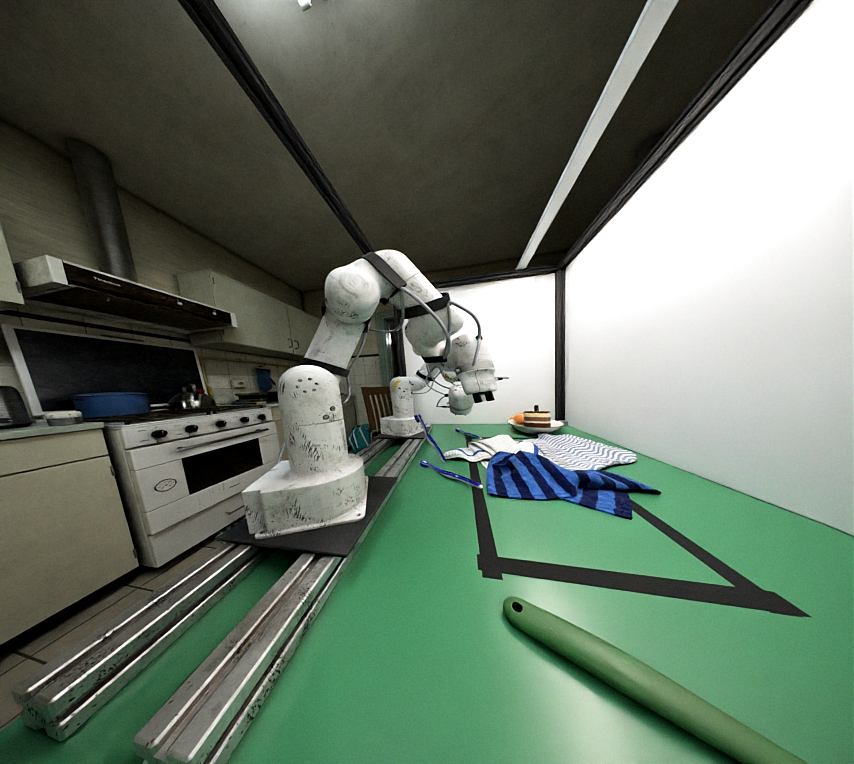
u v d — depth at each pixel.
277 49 0.696
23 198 0.872
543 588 0.199
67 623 0.658
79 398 0.851
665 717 0.117
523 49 0.719
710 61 0.766
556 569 0.218
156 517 0.792
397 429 0.704
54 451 0.644
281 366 2.084
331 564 0.206
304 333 2.035
